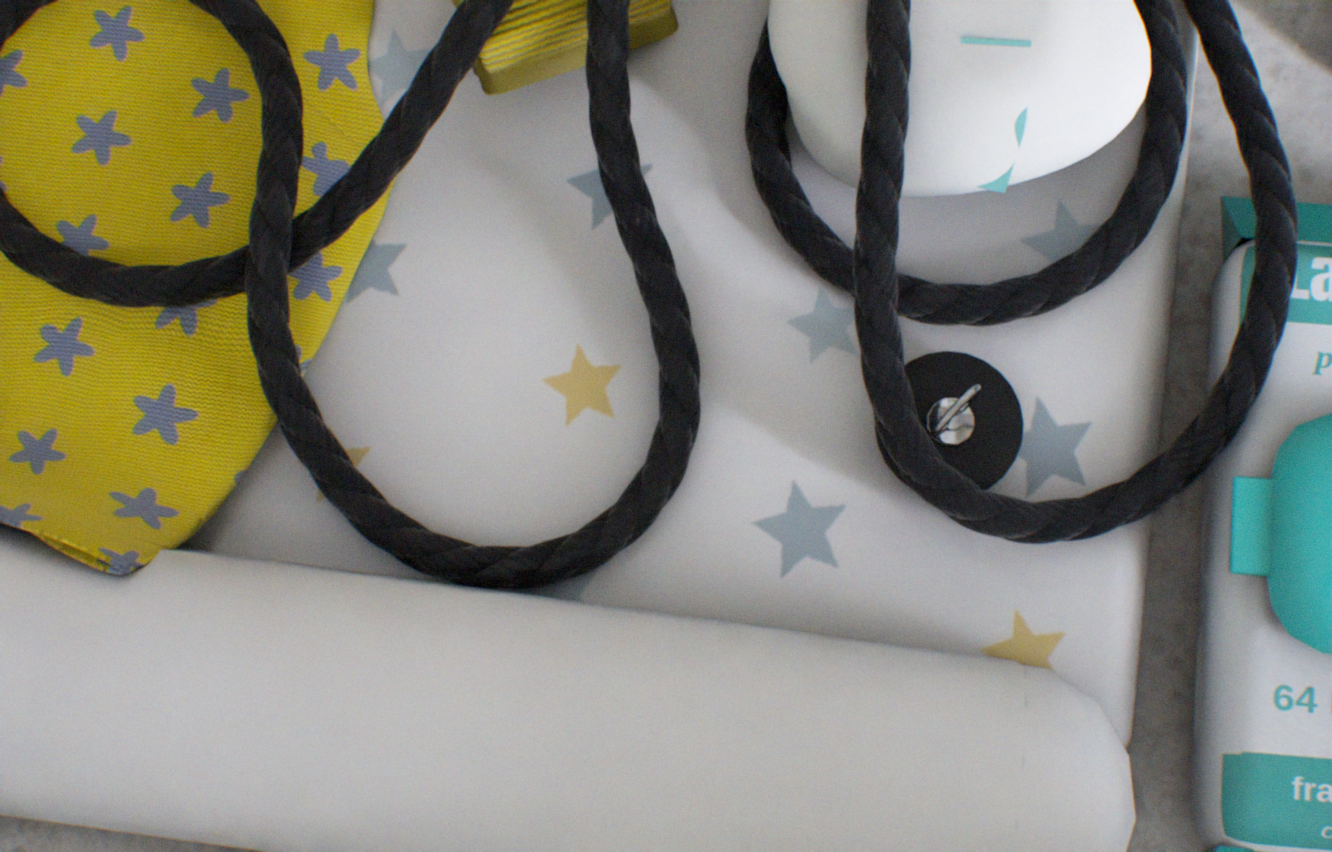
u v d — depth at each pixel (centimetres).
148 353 75.2
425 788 69.3
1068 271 75.2
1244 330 74.4
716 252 76.4
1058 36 71.6
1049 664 74.0
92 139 76.5
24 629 69.6
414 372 75.6
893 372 71.7
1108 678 74.0
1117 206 75.9
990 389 74.3
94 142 76.5
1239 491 73.3
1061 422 75.4
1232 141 80.3
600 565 73.9
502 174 76.8
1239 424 74.2
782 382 75.6
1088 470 75.1
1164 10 76.8
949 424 73.4
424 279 76.2
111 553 70.7
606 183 74.2
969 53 71.4
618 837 69.3
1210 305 79.2
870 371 71.9
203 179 76.2
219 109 76.6
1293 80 80.7
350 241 76.1
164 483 73.9
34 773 70.1
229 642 69.7
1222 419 74.0
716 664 70.2
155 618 70.0
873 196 70.5
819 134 73.4
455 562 73.3
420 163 76.9
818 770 69.0
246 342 75.1
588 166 76.9
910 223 76.6
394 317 75.9
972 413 73.9
